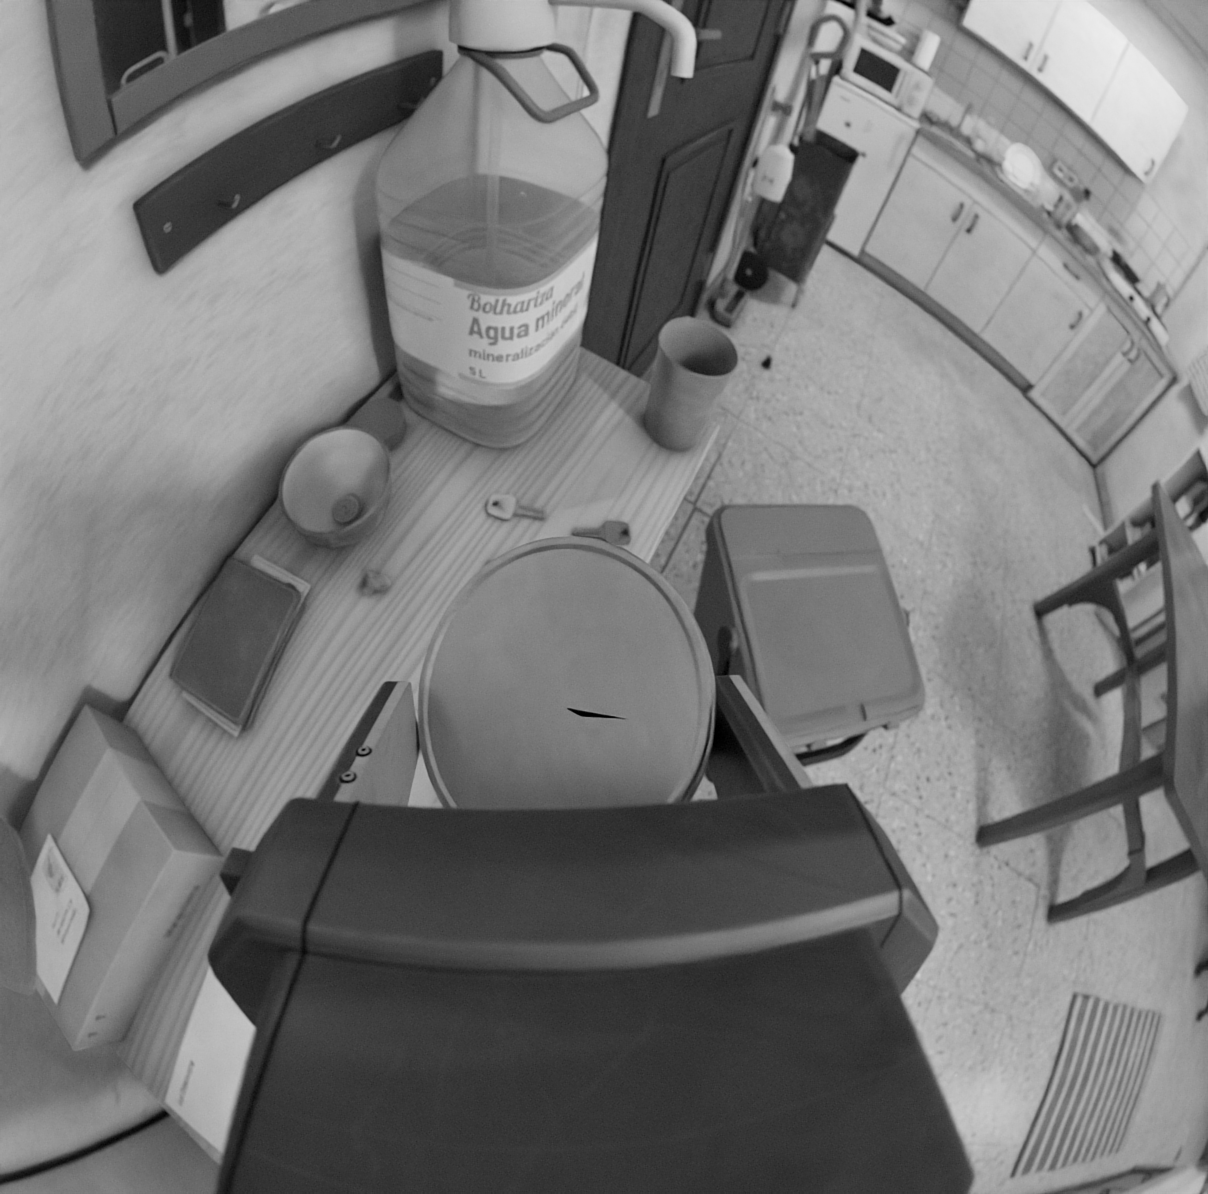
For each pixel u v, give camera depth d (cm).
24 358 14.7
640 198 87.4
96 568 26.2
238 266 27.7
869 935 5.6
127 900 21.1
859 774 124.5
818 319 207.2
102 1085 30.4
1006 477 191.4
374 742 10.5
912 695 84.2
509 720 13.3
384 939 5.2
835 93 179.6
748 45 83.9
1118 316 159.2
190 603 38.0
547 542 14.4
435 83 31.7
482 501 45.6
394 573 41.5
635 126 66.2
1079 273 162.4
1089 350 184.0
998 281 197.9
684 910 5.9
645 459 50.4
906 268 226.7
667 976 5.3
